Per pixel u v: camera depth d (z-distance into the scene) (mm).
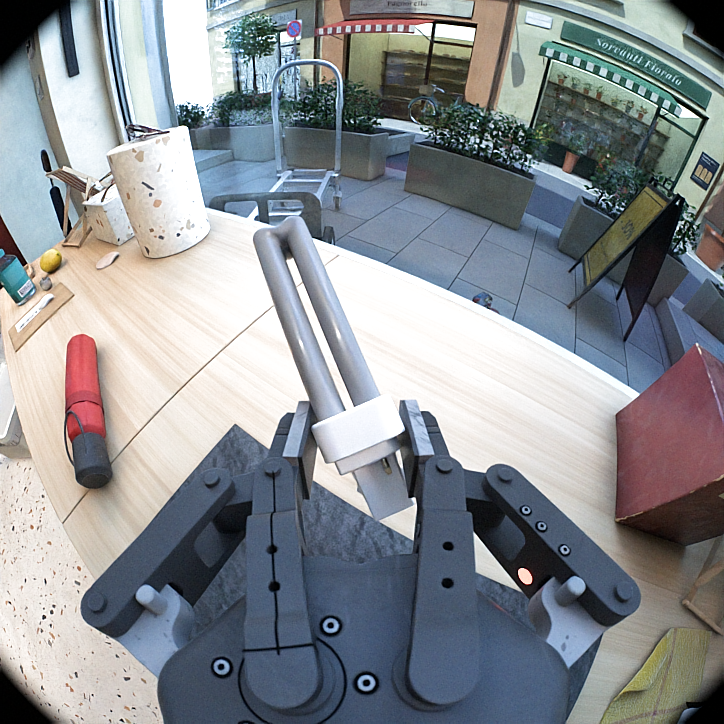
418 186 2111
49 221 1133
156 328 383
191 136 2770
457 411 337
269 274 118
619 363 1188
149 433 285
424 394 348
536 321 1301
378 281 476
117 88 442
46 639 315
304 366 111
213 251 514
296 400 331
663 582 194
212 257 501
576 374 388
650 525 222
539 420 335
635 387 1100
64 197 1151
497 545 77
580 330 1303
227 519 77
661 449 225
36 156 810
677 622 154
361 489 108
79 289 439
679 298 1847
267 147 2555
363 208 1897
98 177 604
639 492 233
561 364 397
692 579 185
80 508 215
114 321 387
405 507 107
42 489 612
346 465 104
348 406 332
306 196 938
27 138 682
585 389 371
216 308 415
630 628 169
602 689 130
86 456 213
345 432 101
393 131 3094
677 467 190
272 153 2661
